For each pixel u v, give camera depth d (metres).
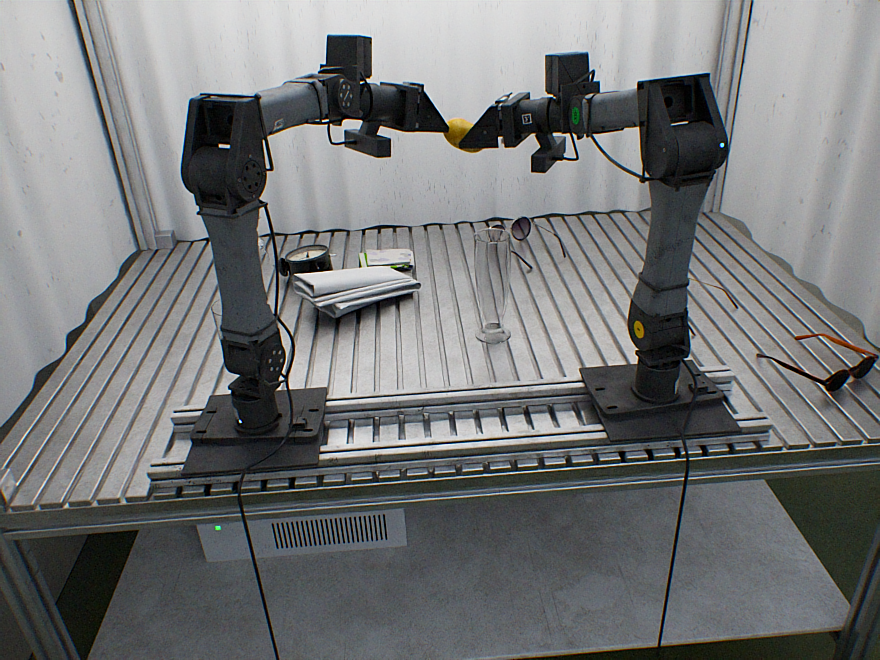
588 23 1.638
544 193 1.838
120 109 1.611
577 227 1.779
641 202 1.849
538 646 1.311
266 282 1.585
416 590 1.434
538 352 1.278
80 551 1.897
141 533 1.606
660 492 1.643
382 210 1.837
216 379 1.251
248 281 0.944
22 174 1.285
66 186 1.453
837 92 1.308
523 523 1.579
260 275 0.964
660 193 0.918
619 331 1.329
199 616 1.404
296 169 1.767
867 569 1.231
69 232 1.467
